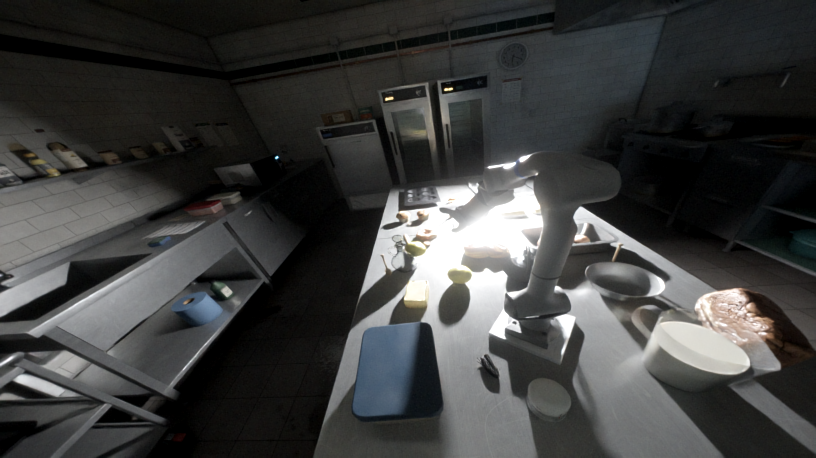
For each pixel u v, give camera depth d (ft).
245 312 6.478
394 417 1.339
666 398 1.438
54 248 4.740
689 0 7.553
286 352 5.163
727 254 5.942
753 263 5.576
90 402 3.106
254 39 9.250
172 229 5.408
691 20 7.864
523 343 1.819
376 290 2.657
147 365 4.654
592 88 9.937
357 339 2.116
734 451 1.207
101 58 5.981
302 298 6.668
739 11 6.720
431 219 4.068
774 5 6.077
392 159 11.323
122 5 6.397
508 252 2.838
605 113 10.477
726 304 1.666
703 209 6.148
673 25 8.409
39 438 2.790
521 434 1.381
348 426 1.535
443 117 8.511
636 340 1.771
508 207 3.814
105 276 4.814
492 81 9.876
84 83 5.598
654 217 7.853
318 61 9.608
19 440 2.747
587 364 1.669
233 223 6.089
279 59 9.608
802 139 4.845
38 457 2.611
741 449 1.210
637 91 9.961
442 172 12.264
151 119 6.872
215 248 5.521
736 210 5.481
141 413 3.372
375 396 1.434
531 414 1.459
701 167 6.092
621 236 2.919
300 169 10.088
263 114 10.835
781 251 5.143
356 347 2.045
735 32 6.875
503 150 11.530
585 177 0.982
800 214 4.654
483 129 8.729
